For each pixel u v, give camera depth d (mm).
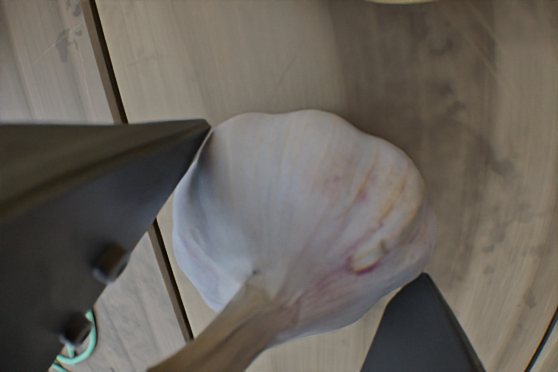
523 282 72
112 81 103
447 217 76
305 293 55
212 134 64
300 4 67
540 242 64
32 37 103
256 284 58
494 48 50
